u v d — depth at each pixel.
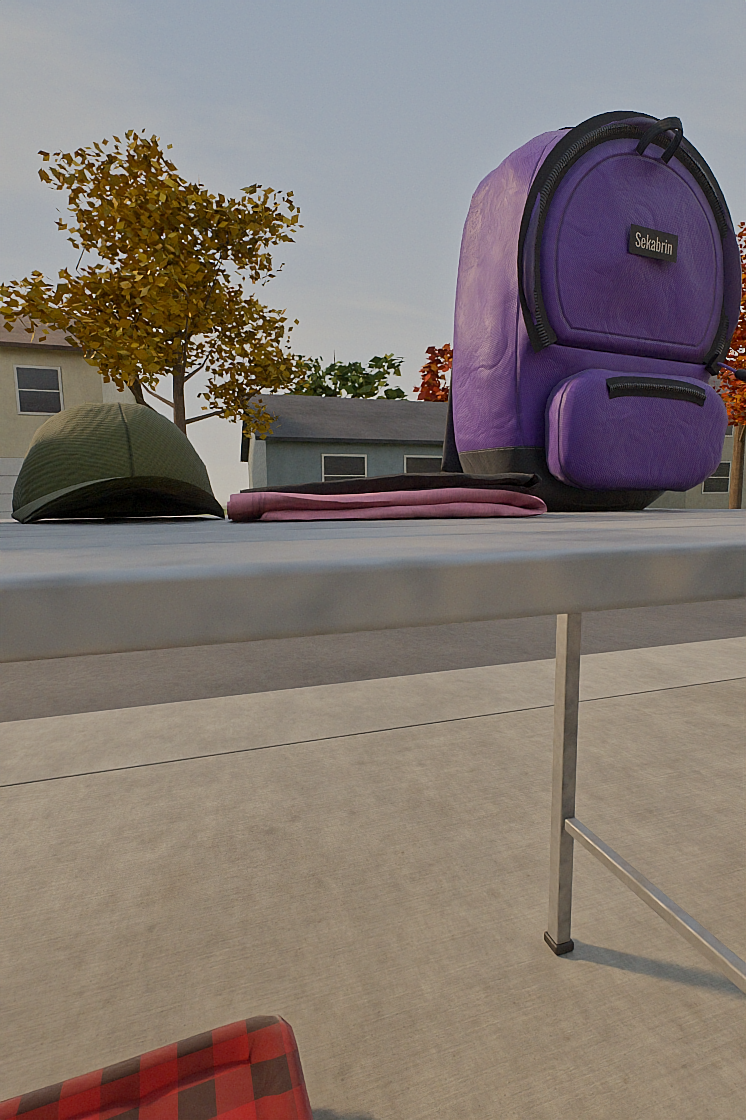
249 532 0.214
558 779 0.759
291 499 0.333
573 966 0.764
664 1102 0.592
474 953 0.788
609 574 0.126
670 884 0.924
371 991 0.729
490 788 1.240
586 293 0.475
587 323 0.485
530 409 0.488
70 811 1.170
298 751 1.438
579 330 0.482
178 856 1.015
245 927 0.842
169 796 1.224
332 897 0.903
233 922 0.853
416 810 1.155
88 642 0.094
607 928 0.831
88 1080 0.530
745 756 1.379
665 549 0.131
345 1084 0.613
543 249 0.457
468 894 0.906
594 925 0.837
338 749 1.447
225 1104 0.520
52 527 0.296
